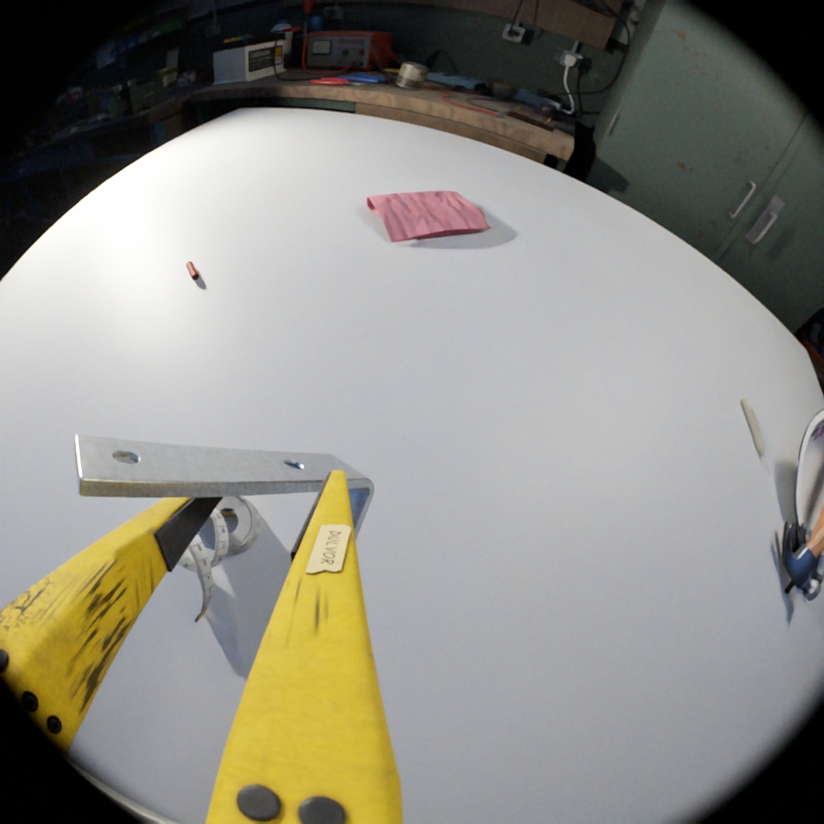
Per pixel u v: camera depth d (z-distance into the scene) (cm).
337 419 26.8
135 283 30.2
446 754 16.4
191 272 30.8
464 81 78.1
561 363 33.2
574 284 40.2
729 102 34.6
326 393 27.7
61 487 19.2
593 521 26.1
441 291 35.1
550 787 15.0
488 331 33.5
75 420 22.1
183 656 16.6
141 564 5.3
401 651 19.8
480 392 30.0
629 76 46.9
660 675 20.0
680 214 67.2
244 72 65.5
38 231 151.0
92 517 19.1
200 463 7.6
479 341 32.7
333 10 65.6
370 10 67.2
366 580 21.7
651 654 20.9
